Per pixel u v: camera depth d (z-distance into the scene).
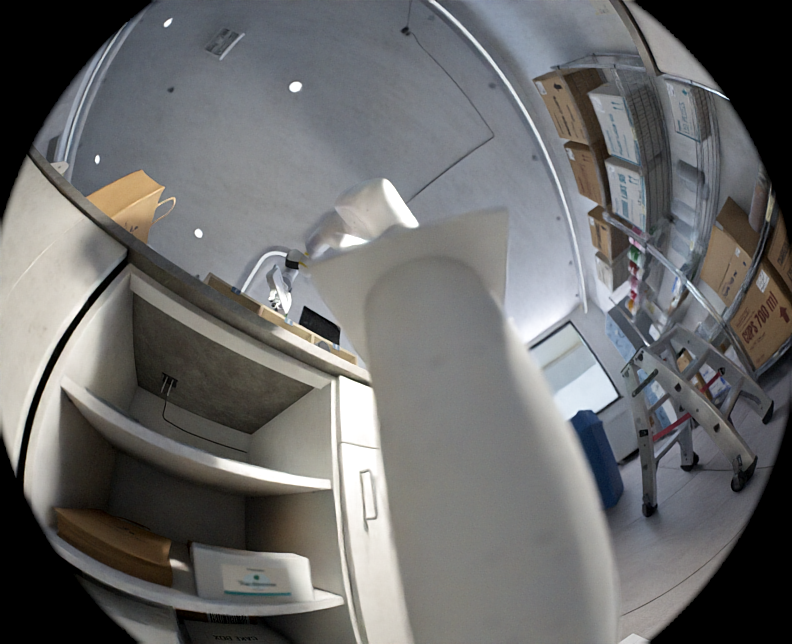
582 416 1.334
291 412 0.633
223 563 0.158
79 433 0.115
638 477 0.964
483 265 0.254
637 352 0.635
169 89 0.608
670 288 1.132
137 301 0.306
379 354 0.195
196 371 0.490
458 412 0.124
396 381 0.163
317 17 0.618
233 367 0.498
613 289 1.836
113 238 0.200
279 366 0.490
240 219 1.883
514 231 2.435
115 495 0.219
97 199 0.169
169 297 0.311
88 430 0.152
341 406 0.505
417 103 1.401
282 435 0.612
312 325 1.490
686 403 0.347
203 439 0.635
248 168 1.557
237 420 0.709
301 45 0.826
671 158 0.428
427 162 1.821
